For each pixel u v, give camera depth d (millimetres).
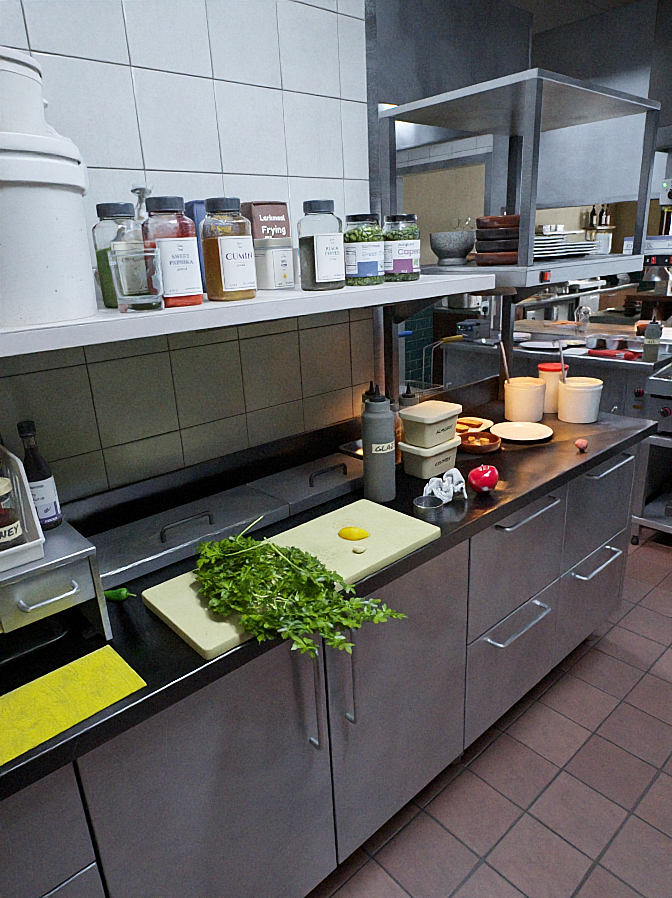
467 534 1383
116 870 972
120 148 1284
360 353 1892
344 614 991
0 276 828
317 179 1643
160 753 982
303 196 1624
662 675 2172
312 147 1610
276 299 1087
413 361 6098
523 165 1426
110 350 1361
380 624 1309
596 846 1577
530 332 3861
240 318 1041
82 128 1226
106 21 1214
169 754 995
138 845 991
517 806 1702
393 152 1725
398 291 1290
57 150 842
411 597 1366
